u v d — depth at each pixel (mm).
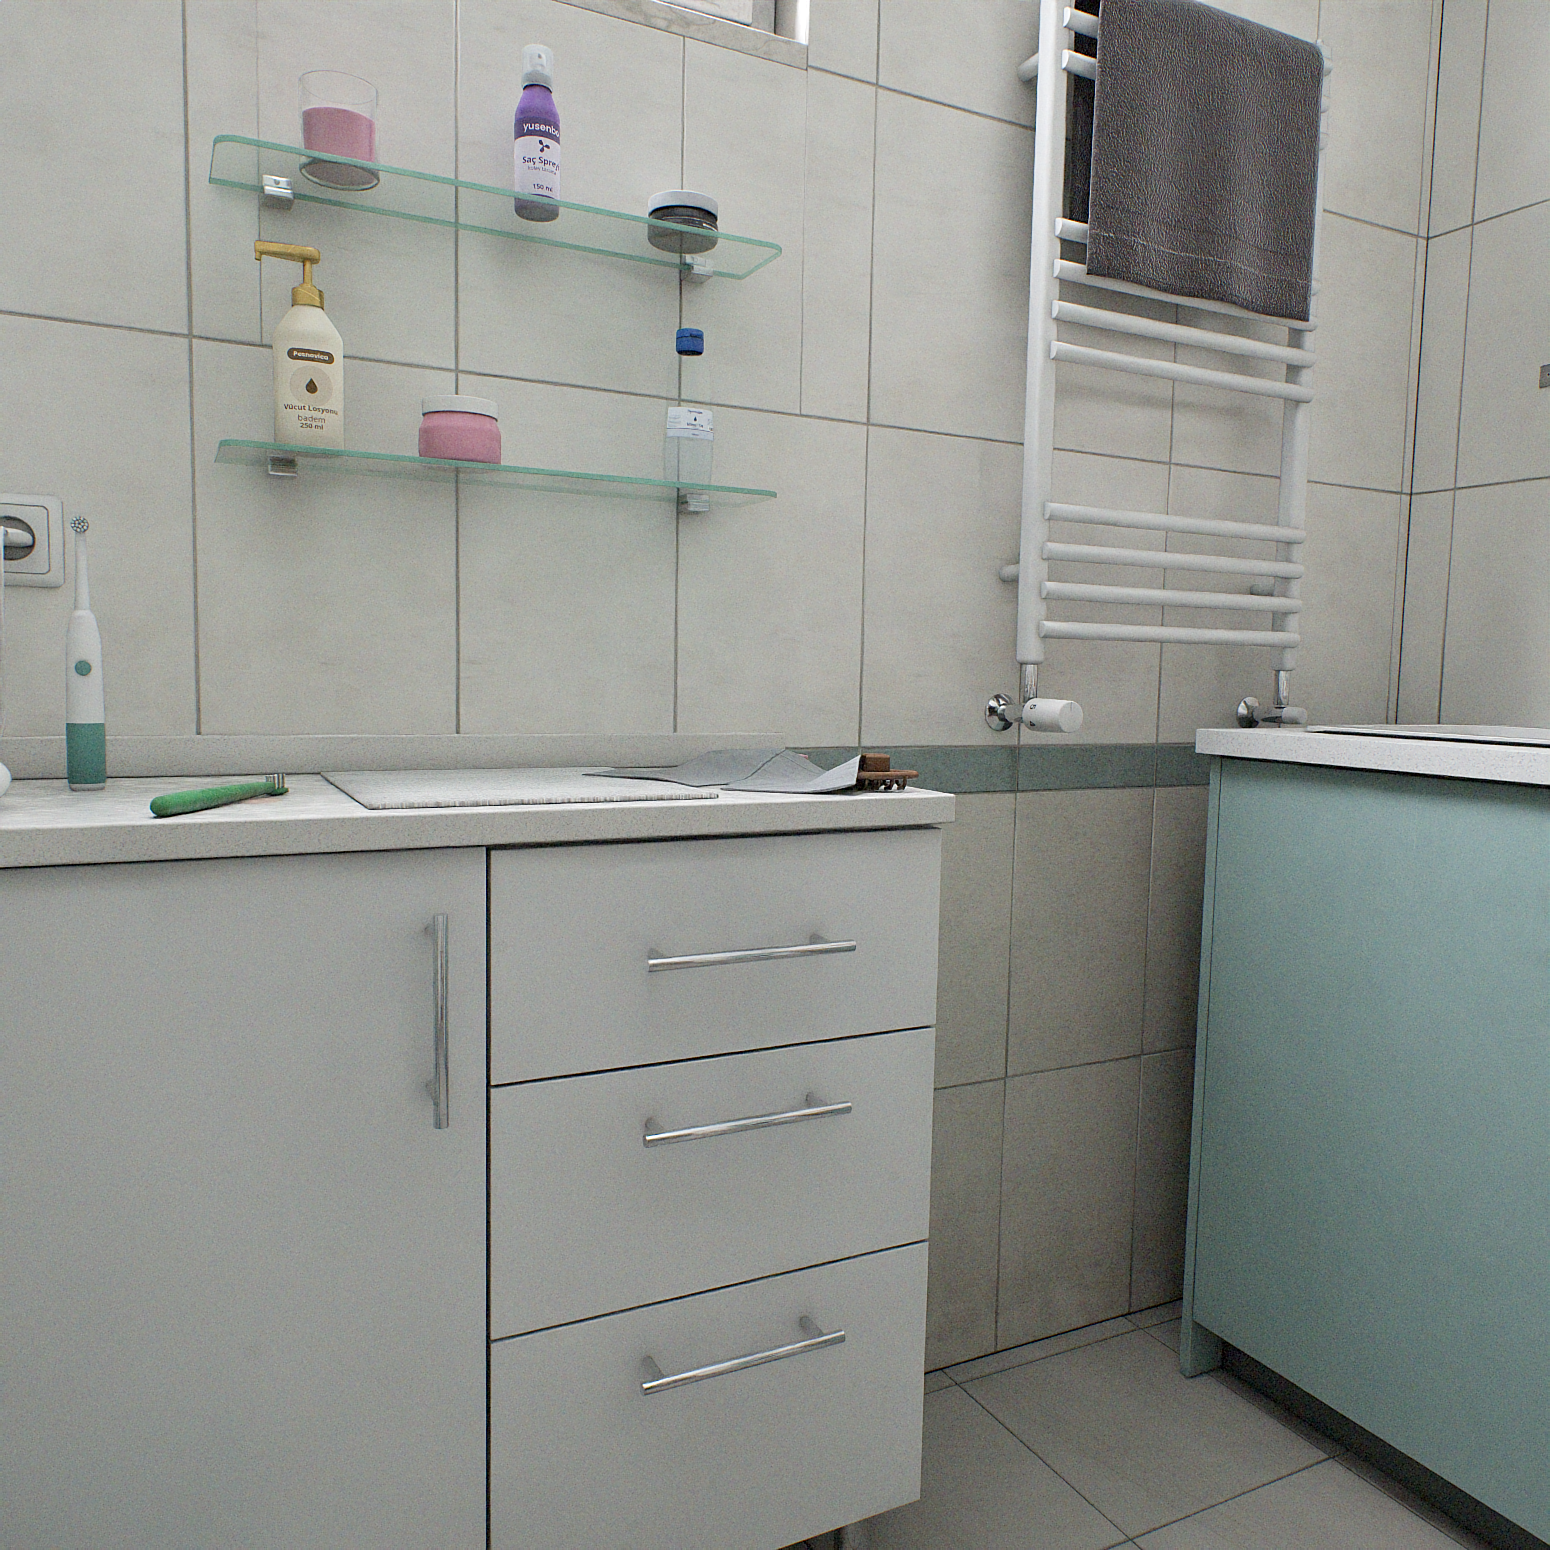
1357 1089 1448
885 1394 1225
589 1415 1077
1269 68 1642
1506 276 1853
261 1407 949
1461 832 1326
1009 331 1610
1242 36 1612
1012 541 1642
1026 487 1573
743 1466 1155
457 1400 1021
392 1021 969
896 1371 1228
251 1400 945
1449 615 1946
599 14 1328
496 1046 1009
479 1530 1040
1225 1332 1635
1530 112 1816
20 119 1099
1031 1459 1517
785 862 1119
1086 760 1734
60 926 858
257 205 1192
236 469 1204
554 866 1019
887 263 1518
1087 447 1686
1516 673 1853
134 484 1165
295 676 1245
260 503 1217
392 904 961
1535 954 1258
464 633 1319
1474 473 1904
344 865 942
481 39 1274
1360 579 1963
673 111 1375
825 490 1505
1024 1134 1742
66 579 1146
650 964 1019
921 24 1510
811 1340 1129
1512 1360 1289
